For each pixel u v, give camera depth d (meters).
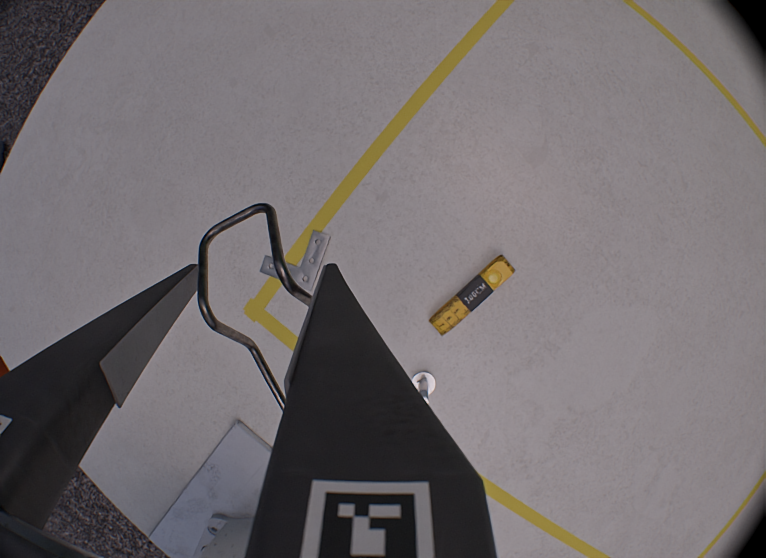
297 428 0.072
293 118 0.430
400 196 0.417
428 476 0.060
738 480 0.356
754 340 0.355
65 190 0.481
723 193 0.359
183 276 0.144
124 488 0.482
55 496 0.064
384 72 0.415
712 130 0.357
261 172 0.437
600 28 0.375
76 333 0.101
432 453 0.066
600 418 0.393
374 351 0.097
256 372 0.444
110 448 0.482
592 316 0.393
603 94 0.381
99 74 0.470
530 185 0.398
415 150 0.414
